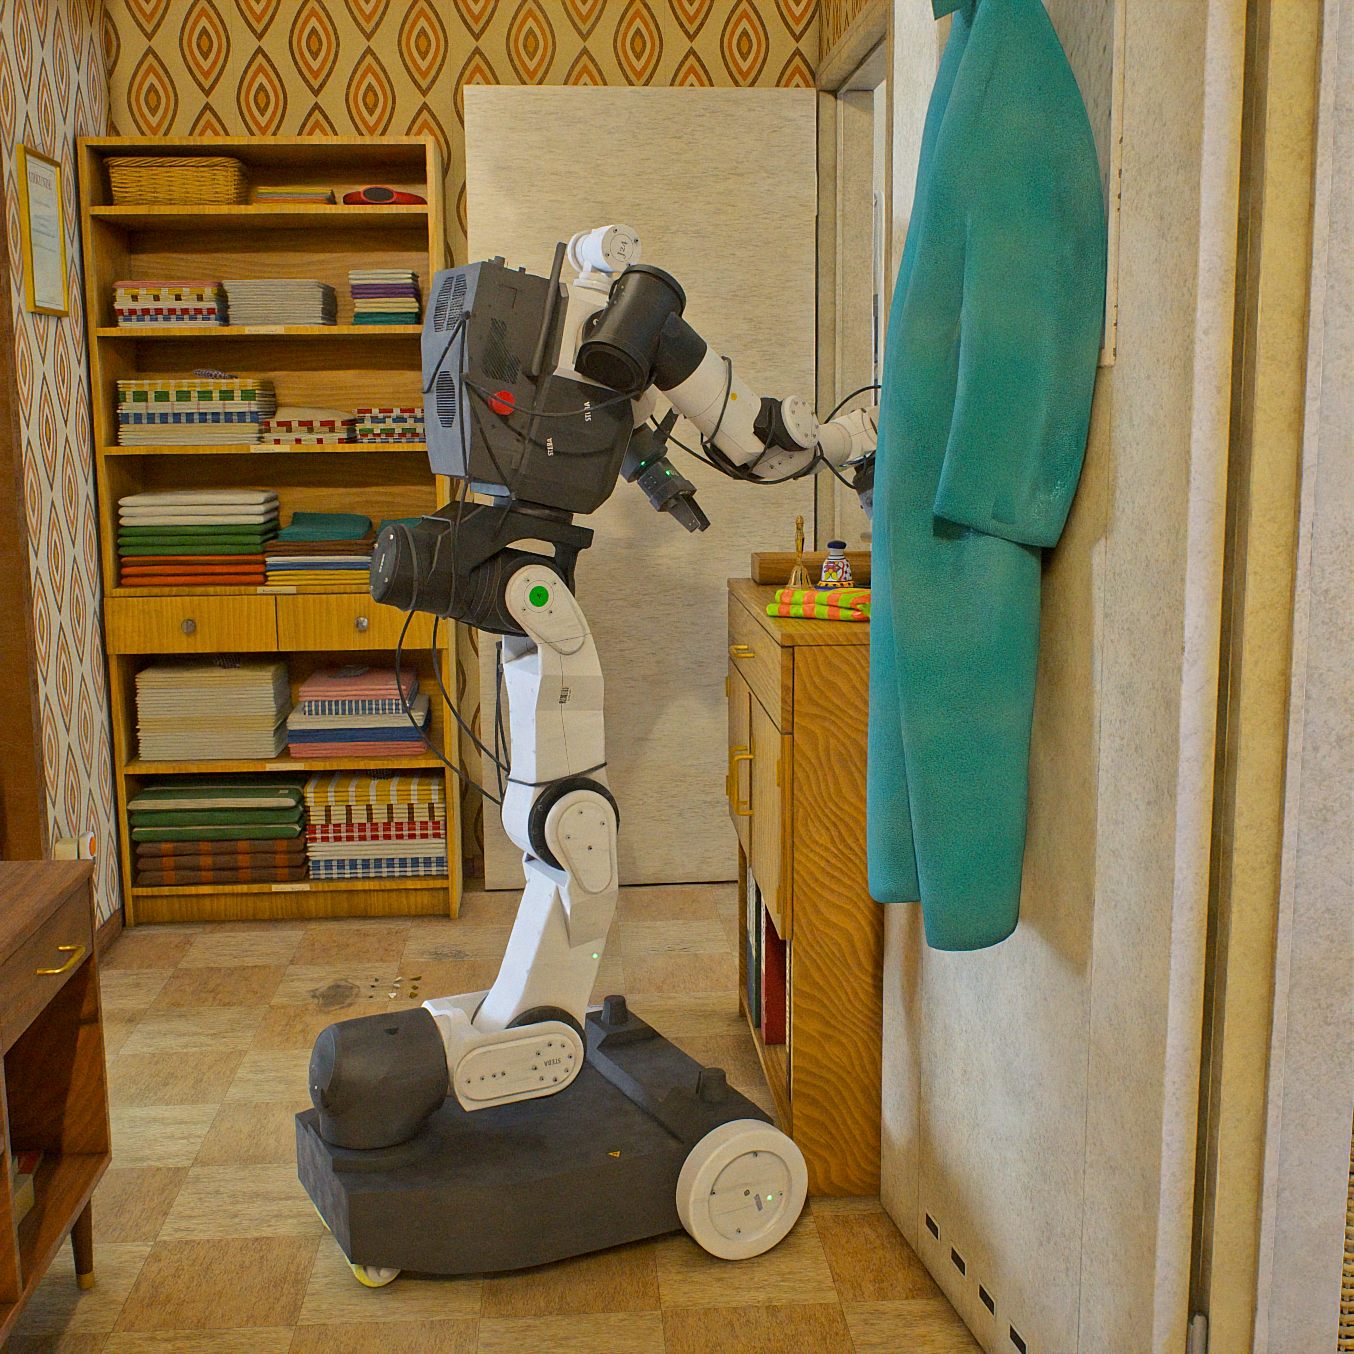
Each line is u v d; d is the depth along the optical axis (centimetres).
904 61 225.3
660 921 400.4
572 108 396.7
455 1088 238.1
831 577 300.8
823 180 409.7
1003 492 179.2
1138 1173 171.5
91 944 229.3
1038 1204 197.0
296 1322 225.7
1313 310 152.2
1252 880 162.0
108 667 392.0
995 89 175.7
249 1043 325.5
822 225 411.4
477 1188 228.8
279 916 405.0
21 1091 232.8
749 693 287.0
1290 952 162.3
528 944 247.9
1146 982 168.1
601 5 406.3
